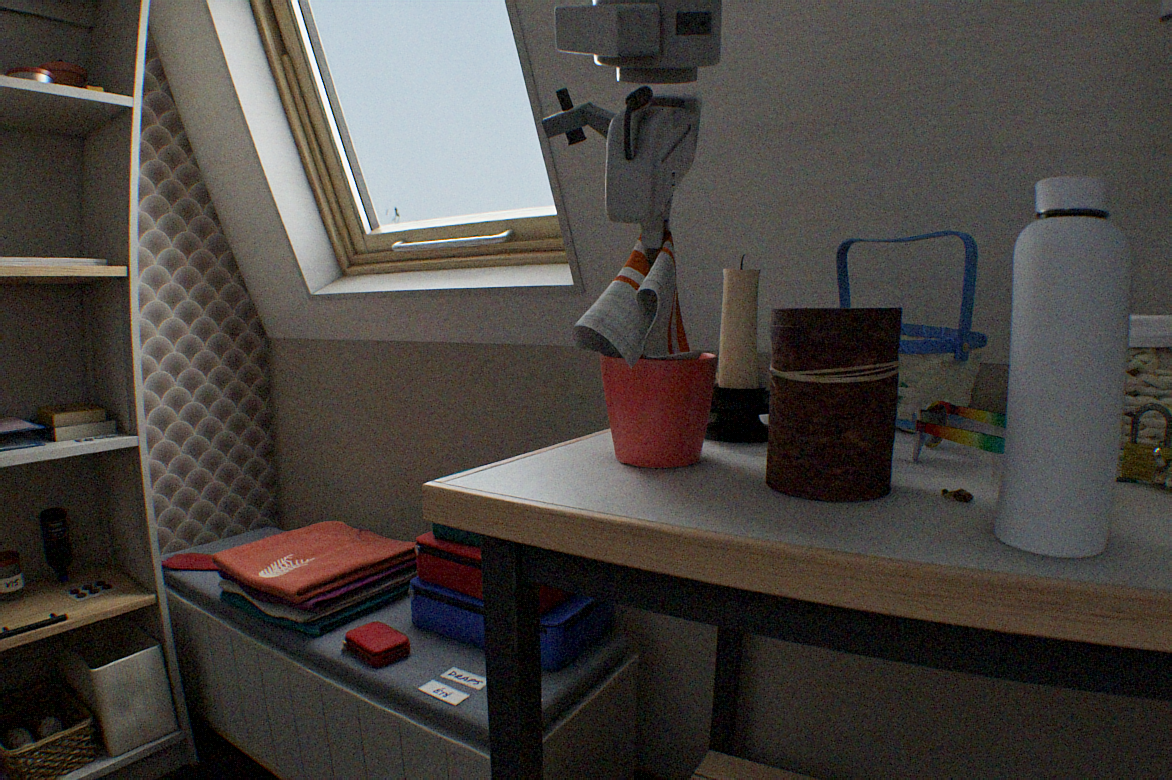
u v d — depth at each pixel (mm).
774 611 423
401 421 1541
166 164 1487
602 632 1116
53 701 1232
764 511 449
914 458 579
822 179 898
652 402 560
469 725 875
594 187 1079
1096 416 321
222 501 1695
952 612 328
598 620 1100
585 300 1209
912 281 908
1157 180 675
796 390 476
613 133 446
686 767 1237
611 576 486
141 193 1440
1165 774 785
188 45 1356
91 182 1263
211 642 1296
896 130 814
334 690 1016
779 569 378
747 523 424
